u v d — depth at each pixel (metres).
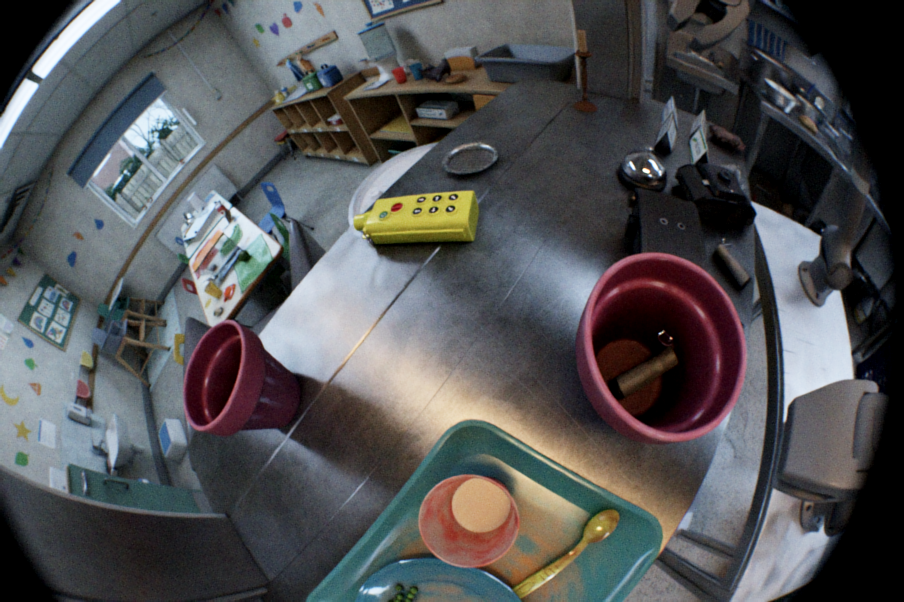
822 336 0.153
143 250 2.414
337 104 1.789
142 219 2.249
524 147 0.464
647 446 0.211
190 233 1.932
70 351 1.247
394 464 0.288
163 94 1.651
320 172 2.645
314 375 0.376
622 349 0.256
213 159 2.661
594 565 0.170
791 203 0.646
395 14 1.114
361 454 0.304
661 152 0.363
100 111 1.110
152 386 2.128
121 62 0.910
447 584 0.202
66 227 1.349
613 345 0.261
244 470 0.339
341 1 1.119
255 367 0.273
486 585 0.188
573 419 0.253
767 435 0.196
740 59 0.399
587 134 0.436
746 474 0.554
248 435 0.365
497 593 0.181
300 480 0.309
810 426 0.053
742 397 0.716
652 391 0.224
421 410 0.309
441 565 0.207
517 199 0.407
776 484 0.075
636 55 0.361
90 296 1.922
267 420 0.305
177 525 0.212
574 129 0.453
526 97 0.561
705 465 0.172
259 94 2.622
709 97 0.793
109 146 1.434
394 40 1.323
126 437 1.190
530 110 0.525
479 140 0.513
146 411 1.872
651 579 0.545
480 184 0.447
